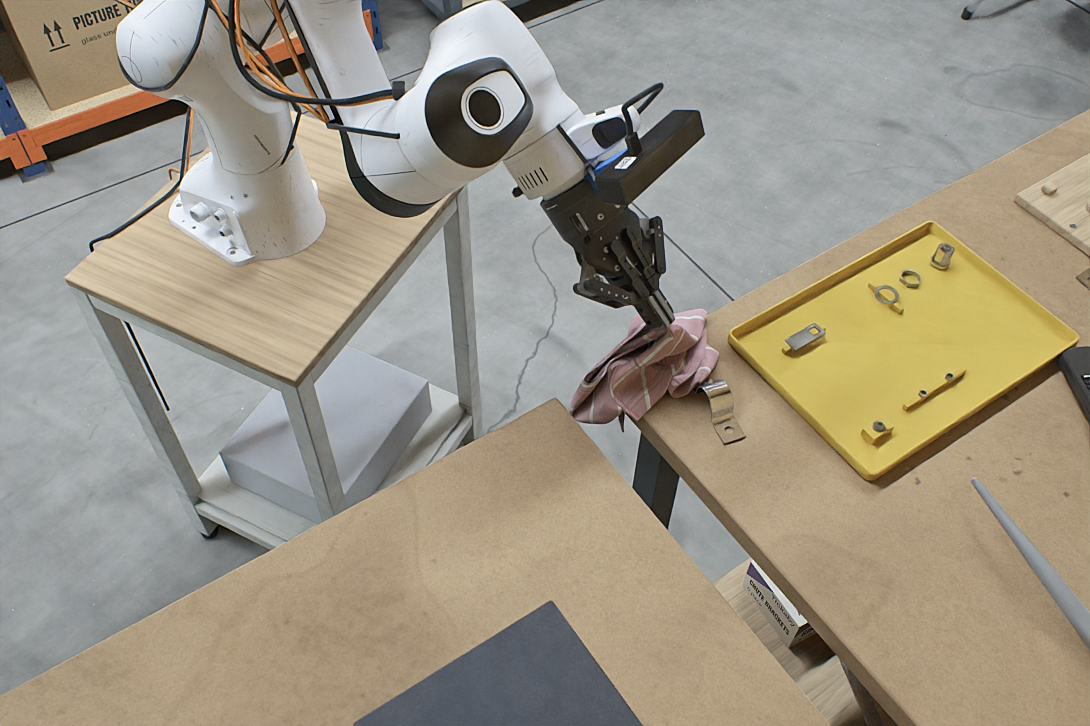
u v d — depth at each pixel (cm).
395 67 287.3
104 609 186.4
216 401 215.5
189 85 115.1
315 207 143.2
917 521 98.1
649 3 309.1
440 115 84.9
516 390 218.7
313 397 134.9
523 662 87.6
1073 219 122.6
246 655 88.7
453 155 86.0
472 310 176.3
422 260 241.7
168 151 263.8
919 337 111.9
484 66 87.6
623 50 294.2
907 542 96.7
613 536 96.5
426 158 87.3
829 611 92.2
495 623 91.0
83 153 262.8
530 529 96.8
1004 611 92.6
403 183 91.5
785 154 267.5
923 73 290.0
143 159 261.8
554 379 220.7
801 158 266.6
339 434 180.9
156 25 110.7
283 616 91.0
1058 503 99.6
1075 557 96.0
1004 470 101.9
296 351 131.6
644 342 105.0
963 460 102.5
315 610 91.4
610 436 211.8
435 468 100.8
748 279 239.8
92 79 253.1
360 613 91.3
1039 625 91.8
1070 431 104.9
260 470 176.0
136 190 254.6
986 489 96.1
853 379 108.2
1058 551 96.4
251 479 180.3
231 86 119.0
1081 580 94.6
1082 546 96.8
